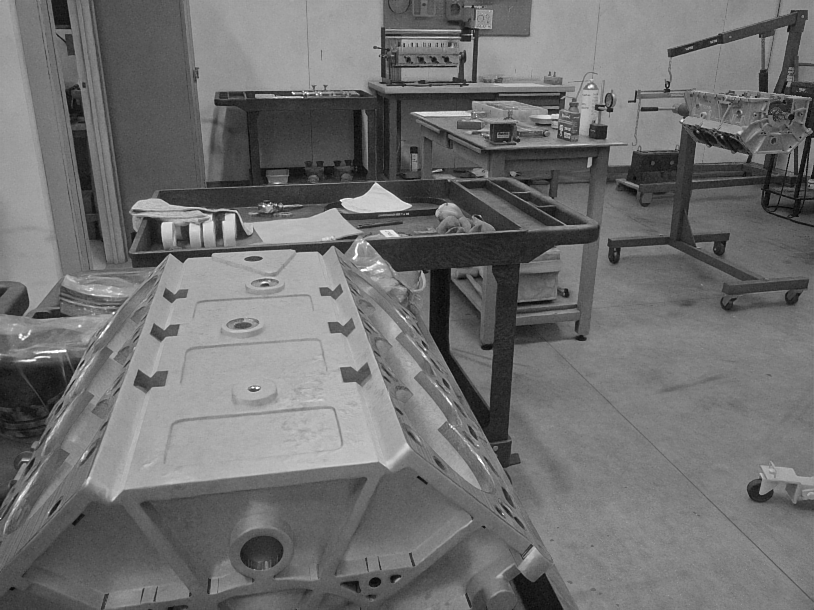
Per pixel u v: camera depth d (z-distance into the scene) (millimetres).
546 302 3141
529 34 5788
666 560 1843
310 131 5667
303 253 875
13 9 2616
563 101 5440
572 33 5891
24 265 2944
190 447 473
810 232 4890
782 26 5718
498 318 1793
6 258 2918
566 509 2035
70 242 2944
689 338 3179
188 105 4009
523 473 2199
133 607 457
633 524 1976
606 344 3110
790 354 3031
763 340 3166
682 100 6345
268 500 466
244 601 491
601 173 2871
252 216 2067
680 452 2317
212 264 831
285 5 5298
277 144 5642
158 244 1795
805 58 6007
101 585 463
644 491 2118
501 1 5643
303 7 5332
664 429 2450
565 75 6005
